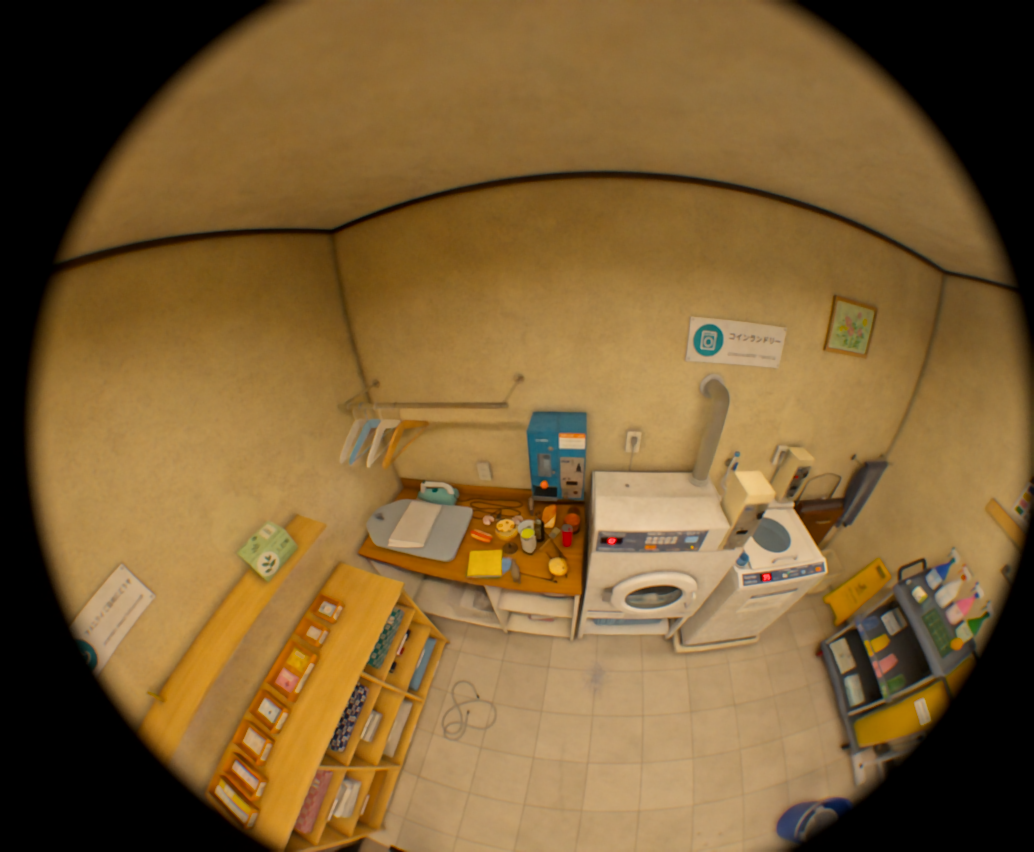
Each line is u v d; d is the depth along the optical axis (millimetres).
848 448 1118
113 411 260
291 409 969
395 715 873
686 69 203
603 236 925
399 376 1387
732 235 808
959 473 456
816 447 1168
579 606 1778
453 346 1260
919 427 777
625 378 1206
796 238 727
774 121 260
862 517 1209
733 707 922
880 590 859
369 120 325
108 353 227
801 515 1203
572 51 205
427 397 1425
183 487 489
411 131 415
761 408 1142
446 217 961
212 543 563
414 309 1191
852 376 927
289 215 651
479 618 1628
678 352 1103
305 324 997
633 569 1020
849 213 522
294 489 975
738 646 1265
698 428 1261
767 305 909
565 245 968
